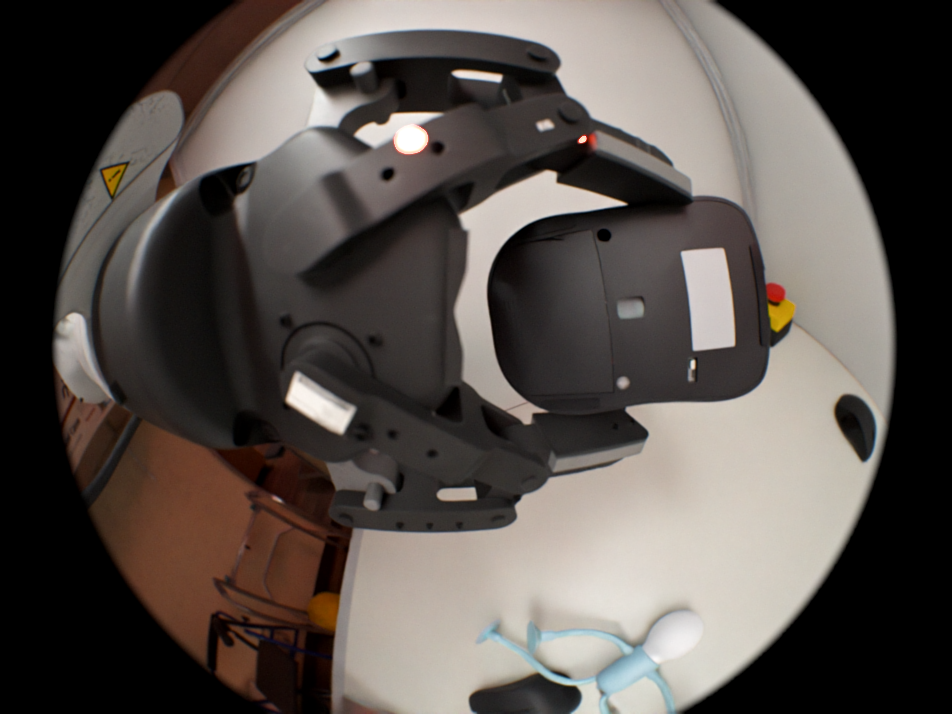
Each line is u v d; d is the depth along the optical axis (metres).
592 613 0.121
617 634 0.090
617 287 0.064
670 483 0.186
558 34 0.111
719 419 0.196
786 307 0.163
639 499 0.193
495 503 0.064
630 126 0.174
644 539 0.158
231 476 0.785
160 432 0.472
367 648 0.131
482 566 0.210
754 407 0.170
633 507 0.191
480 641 0.122
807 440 0.086
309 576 0.841
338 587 0.879
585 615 0.123
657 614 0.087
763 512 0.088
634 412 0.278
